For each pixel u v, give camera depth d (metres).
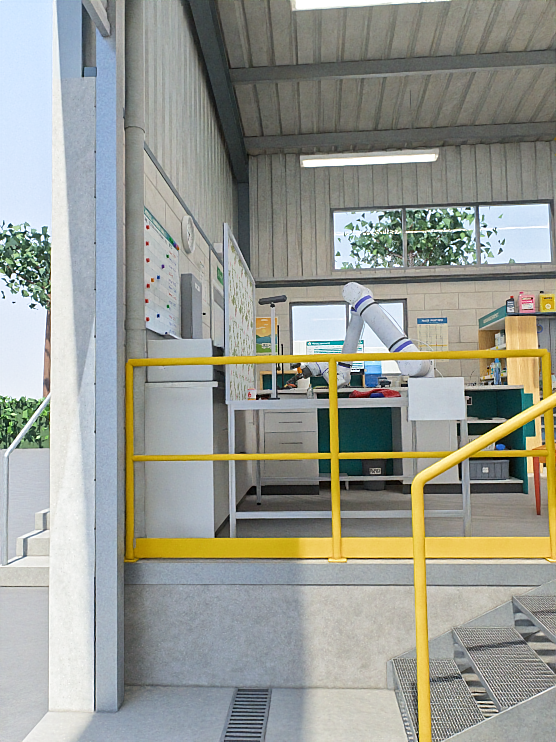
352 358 2.740
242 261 3.686
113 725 2.349
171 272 3.897
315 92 6.428
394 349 3.329
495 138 7.271
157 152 3.836
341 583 2.640
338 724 2.325
